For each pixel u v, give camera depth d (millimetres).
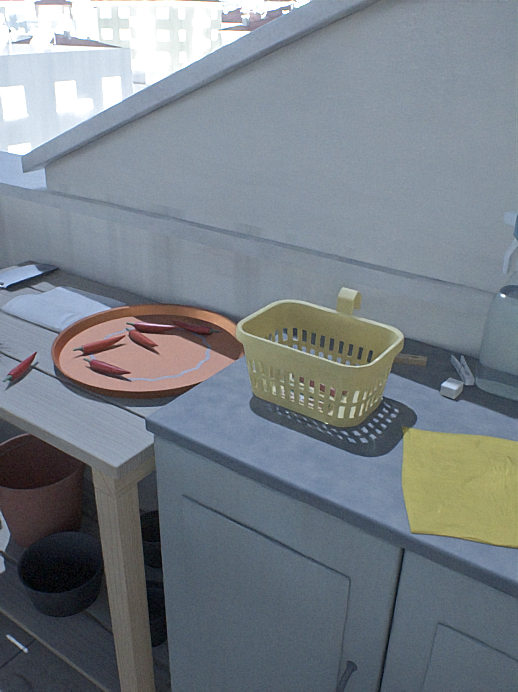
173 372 1103
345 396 891
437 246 1001
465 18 859
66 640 1308
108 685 1220
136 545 1001
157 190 1290
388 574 704
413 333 1077
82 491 1562
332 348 1026
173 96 1149
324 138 1043
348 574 740
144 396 1026
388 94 958
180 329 1250
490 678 669
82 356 1147
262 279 1218
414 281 1020
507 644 646
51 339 1211
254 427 828
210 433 814
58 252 1540
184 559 919
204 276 1299
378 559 705
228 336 1228
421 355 1011
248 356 867
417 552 662
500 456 771
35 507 1447
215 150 1175
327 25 974
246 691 948
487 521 678
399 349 834
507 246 939
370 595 732
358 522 694
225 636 925
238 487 794
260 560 815
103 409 1004
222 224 1227
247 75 1081
